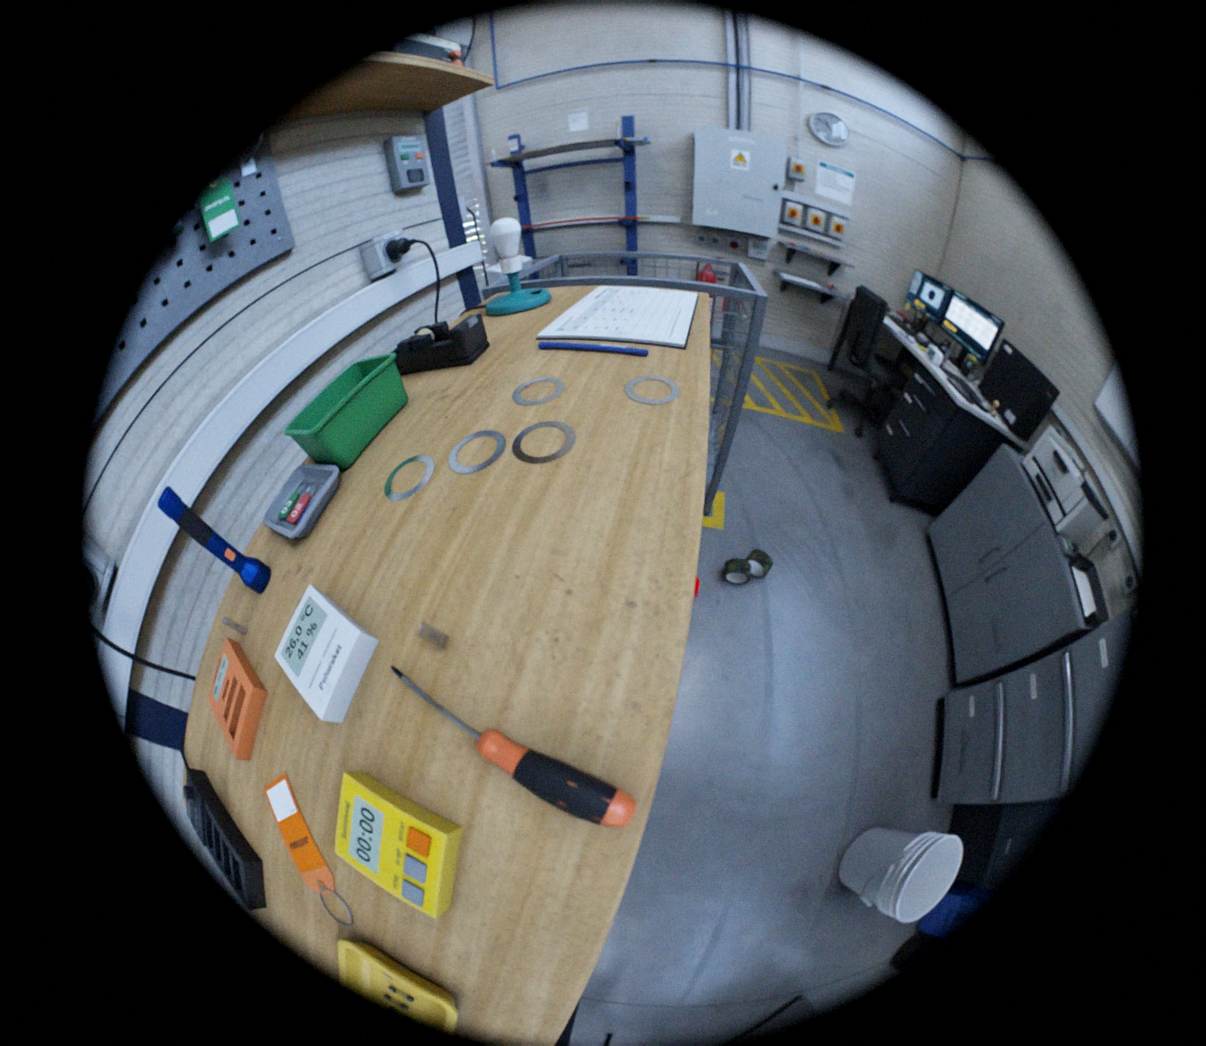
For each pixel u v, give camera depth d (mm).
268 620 169
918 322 1103
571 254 975
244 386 188
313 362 311
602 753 136
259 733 110
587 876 94
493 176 1357
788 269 1654
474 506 229
